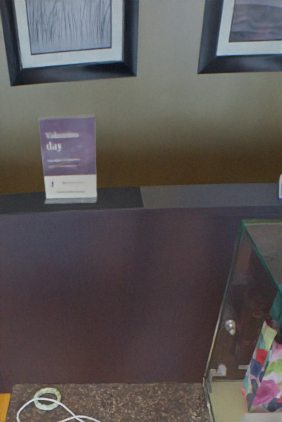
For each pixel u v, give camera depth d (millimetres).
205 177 2848
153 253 1692
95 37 2263
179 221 1579
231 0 2085
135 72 2394
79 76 2429
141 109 2557
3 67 2428
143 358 2146
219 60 2293
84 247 1694
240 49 2249
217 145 2682
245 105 2487
